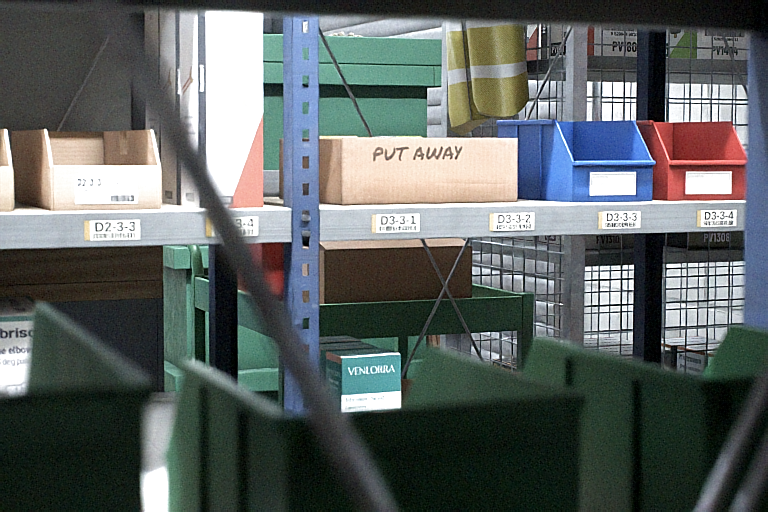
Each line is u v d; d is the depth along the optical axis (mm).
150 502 2070
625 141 2373
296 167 2040
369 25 6253
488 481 687
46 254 2375
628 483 818
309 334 2066
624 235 2935
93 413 509
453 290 2740
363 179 2148
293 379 470
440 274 2617
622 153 2382
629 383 814
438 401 857
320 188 2207
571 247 2744
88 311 2408
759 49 1047
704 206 2302
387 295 2690
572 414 701
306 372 450
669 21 1011
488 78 2894
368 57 4214
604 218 2234
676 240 2974
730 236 2893
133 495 523
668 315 4267
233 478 732
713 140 2464
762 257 1051
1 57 2329
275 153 4179
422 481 675
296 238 2048
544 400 695
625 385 825
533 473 696
